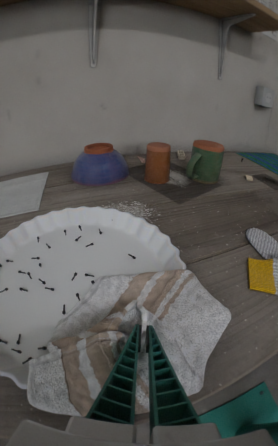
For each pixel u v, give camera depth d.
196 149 0.458
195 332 0.150
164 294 0.191
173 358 0.123
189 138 0.695
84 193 0.431
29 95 0.437
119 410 0.061
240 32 0.470
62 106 0.494
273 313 0.203
